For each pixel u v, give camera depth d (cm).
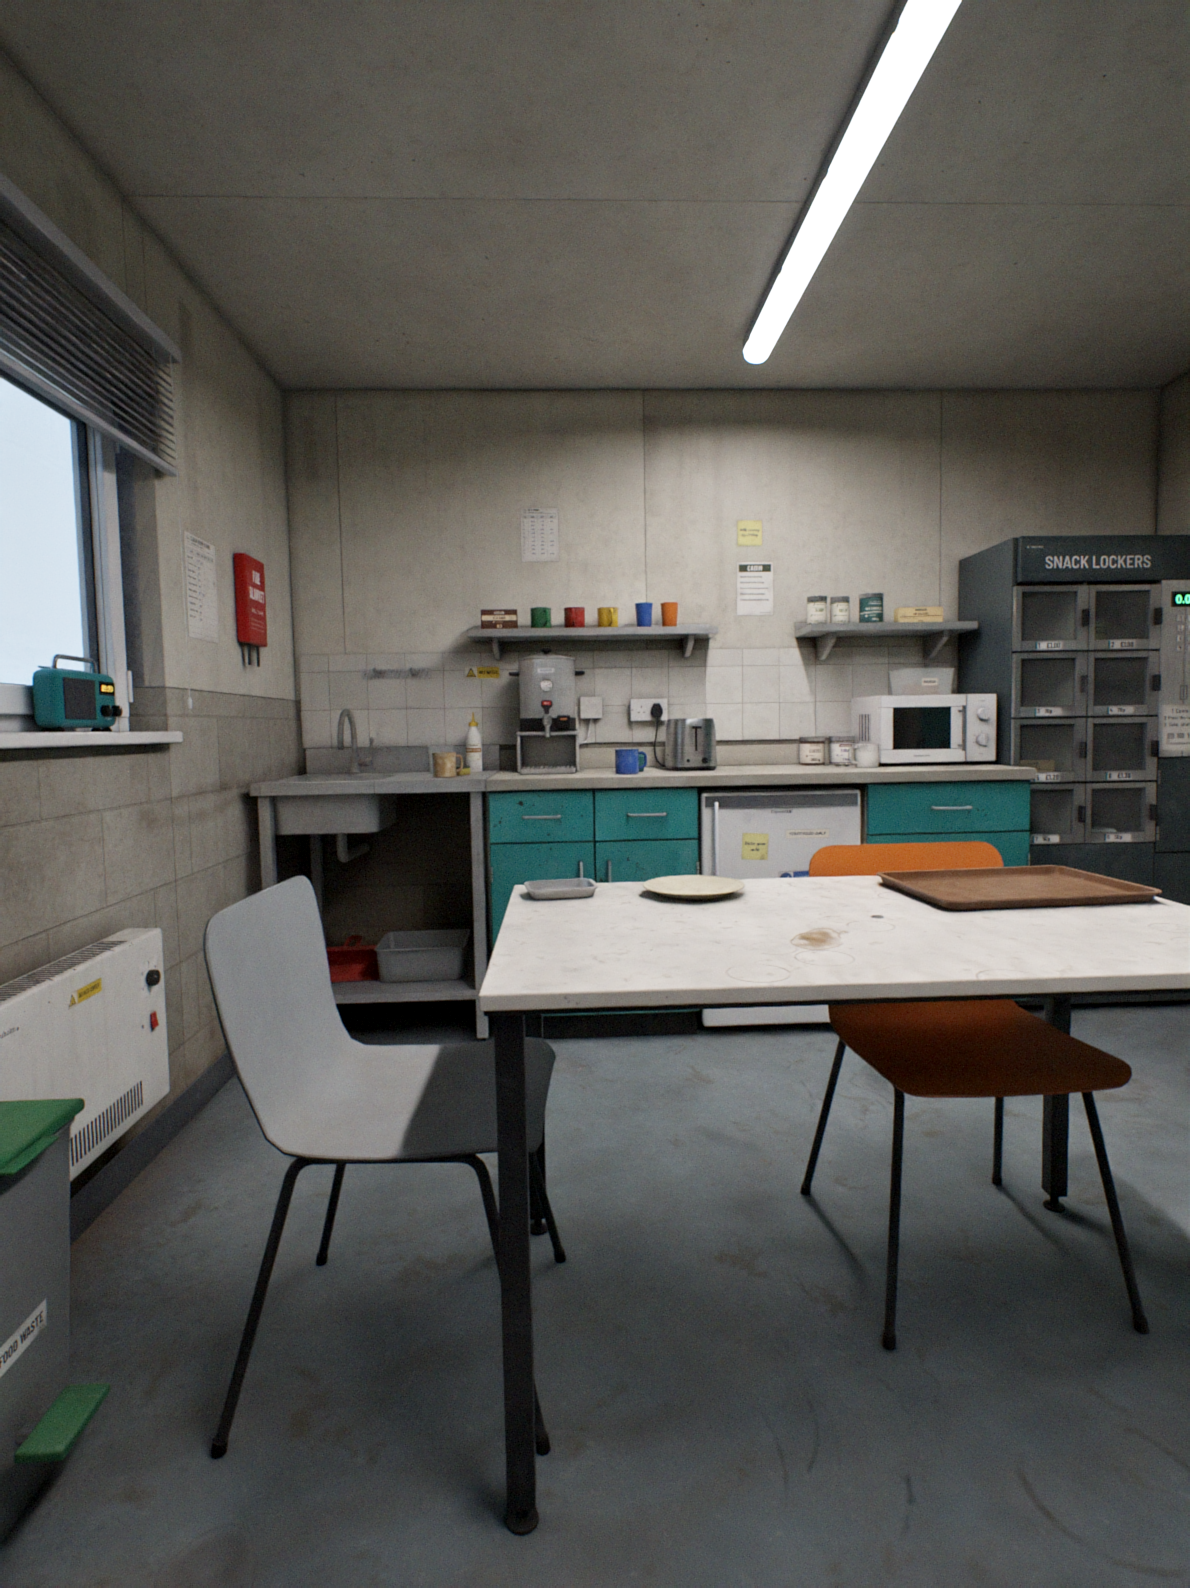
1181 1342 145.4
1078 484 345.4
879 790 286.7
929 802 287.7
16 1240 114.6
